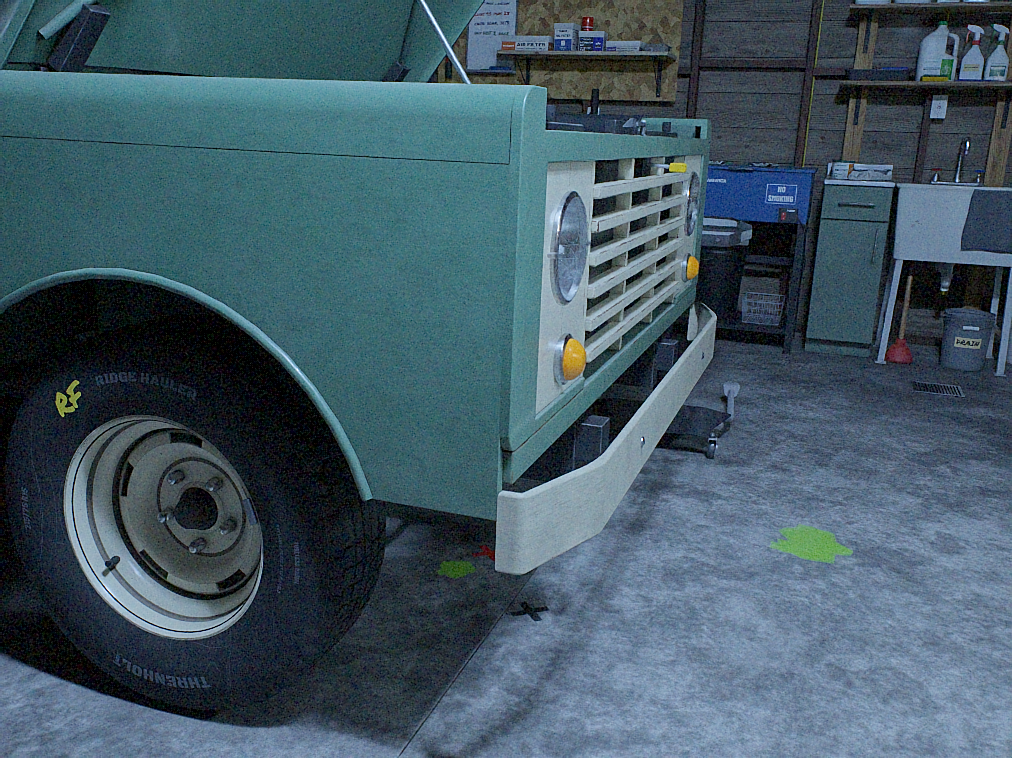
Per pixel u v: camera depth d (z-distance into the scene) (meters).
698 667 1.913
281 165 1.329
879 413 3.799
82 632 1.713
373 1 2.498
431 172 1.256
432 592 2.177
